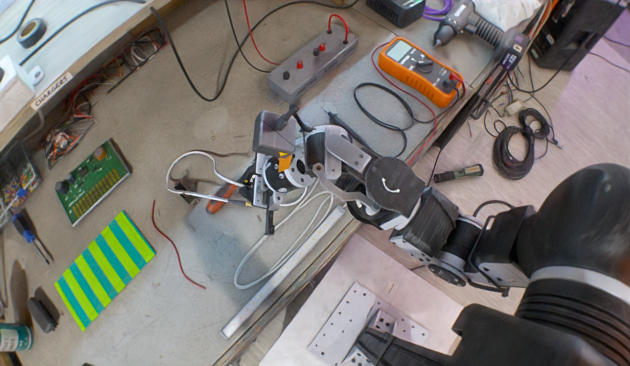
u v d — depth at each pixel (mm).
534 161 1504
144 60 724
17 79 304
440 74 659
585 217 180
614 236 155
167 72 715
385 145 643
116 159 618
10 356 510
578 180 207
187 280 552
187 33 760
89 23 382
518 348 151
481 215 1419
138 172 625
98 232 580
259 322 529
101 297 533
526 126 1543
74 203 585
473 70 717
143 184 616
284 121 332
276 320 1270
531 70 1735
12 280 538
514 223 285
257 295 535
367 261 888
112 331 515
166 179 603
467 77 708
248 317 530
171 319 527
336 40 690
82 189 595
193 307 536
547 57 1640
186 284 549
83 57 362
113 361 495
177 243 575
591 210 178
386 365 480
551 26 1522
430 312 836
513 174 1463
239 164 630
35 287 536
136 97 691
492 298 1287
